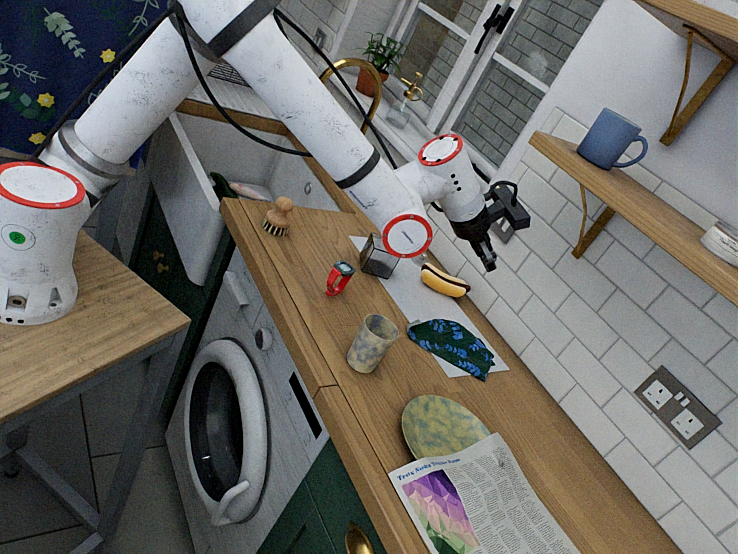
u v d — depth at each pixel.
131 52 1.182
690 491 1.037
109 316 0.900
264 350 1.206
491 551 0.842
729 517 0.985
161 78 0.779
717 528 1.000
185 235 1.499
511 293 1.381
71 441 1.612
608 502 1.066
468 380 1.181
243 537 1.268
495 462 0.976
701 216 1.037
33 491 1.458
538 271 1.320
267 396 1.197
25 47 1.081
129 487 1.240
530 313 1.334
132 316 0.923
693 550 1.029
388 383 1.051
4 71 1.096
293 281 1.180
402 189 0.804
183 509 1.601
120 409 1.767
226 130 1.817
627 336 1.142
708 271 0.814
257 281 1.166
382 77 1.942
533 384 1.289
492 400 1.162
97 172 0.845
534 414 1.192
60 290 0.832
